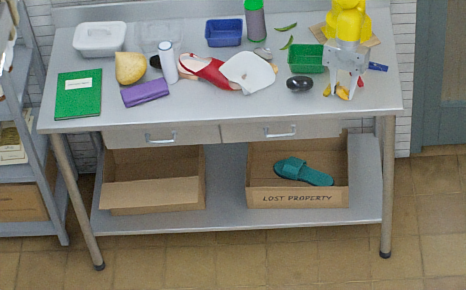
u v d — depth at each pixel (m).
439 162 4.133
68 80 3.412
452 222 3.930
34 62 3.739
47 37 3.695
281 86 3.309
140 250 4.002
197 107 3.287
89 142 4.141
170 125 3.275
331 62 3.165
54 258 4.018
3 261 4.033
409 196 4.037
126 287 3.893
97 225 3.824
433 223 3.937
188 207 3.808
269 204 3.769
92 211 3.870
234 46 3.456
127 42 3.526
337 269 3.847
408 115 3.976
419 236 3.905
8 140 3.742
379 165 3.872
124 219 3.829
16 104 3.429
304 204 3.754
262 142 3.927
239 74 3.322
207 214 3.805
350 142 3.962
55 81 3.437
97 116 3.308
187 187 3.630
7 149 3.720
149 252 3.991
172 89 3.352
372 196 3.778
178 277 3.900
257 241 3.973
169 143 3.382
